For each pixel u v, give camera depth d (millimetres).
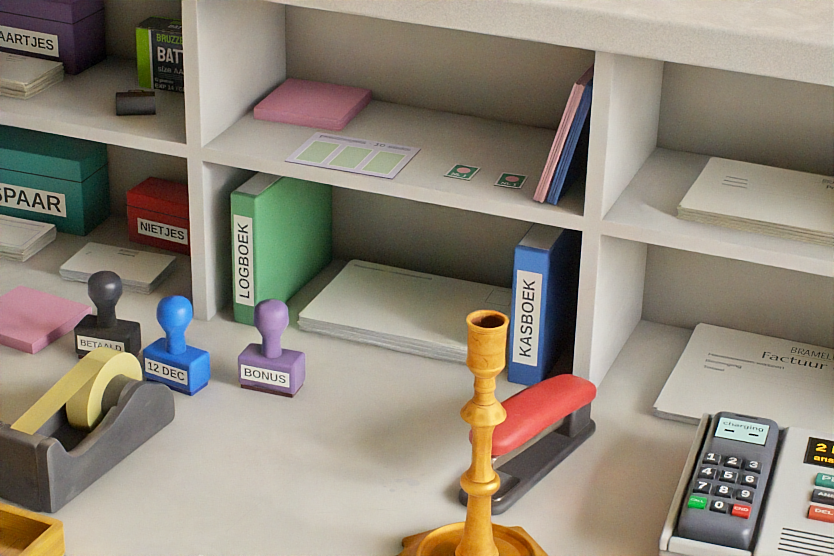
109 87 1527
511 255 1526
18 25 1553
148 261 1558
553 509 1245
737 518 1159
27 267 1566
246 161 1402
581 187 1357
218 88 1420
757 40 1188
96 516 1226
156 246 1605
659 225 1298
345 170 1374
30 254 1585
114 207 1667
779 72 1192
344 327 1454
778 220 1283
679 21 1206
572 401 1288
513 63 1451
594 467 1295
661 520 1236
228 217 1482
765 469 1218
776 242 1277
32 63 1532
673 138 1425
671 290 1482
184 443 1312
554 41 1244
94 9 1555
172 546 1196
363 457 1300
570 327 1454
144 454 1298
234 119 1458
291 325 1480
